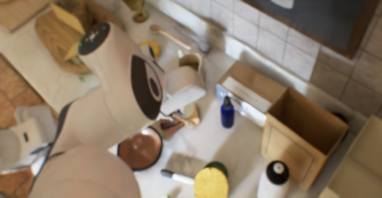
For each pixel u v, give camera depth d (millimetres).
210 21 1160
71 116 499
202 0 1112
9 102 2328
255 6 919
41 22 1341
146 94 488
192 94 692
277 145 844
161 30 1259
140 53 562
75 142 469
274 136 825
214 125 1038
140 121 495
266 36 991
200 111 1071
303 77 990
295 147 779
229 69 1056
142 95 483
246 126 1025
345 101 925
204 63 1179
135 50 547
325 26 786
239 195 910
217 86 1041
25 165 697
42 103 2297
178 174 945
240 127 1025
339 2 715
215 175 886
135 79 488
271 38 980
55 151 424
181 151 1000
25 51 1301
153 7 1369
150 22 1322
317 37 827
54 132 802
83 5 1223
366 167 906
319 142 875
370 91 835
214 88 1115
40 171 391
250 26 1016
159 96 524
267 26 959
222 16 1088
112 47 496
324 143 860
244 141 998
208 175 889
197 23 1206
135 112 483
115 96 482
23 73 1238
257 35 1019
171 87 663
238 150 984
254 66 1118
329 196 699
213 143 1004
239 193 913
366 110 889
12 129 685
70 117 499
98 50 489
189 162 978
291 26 868
